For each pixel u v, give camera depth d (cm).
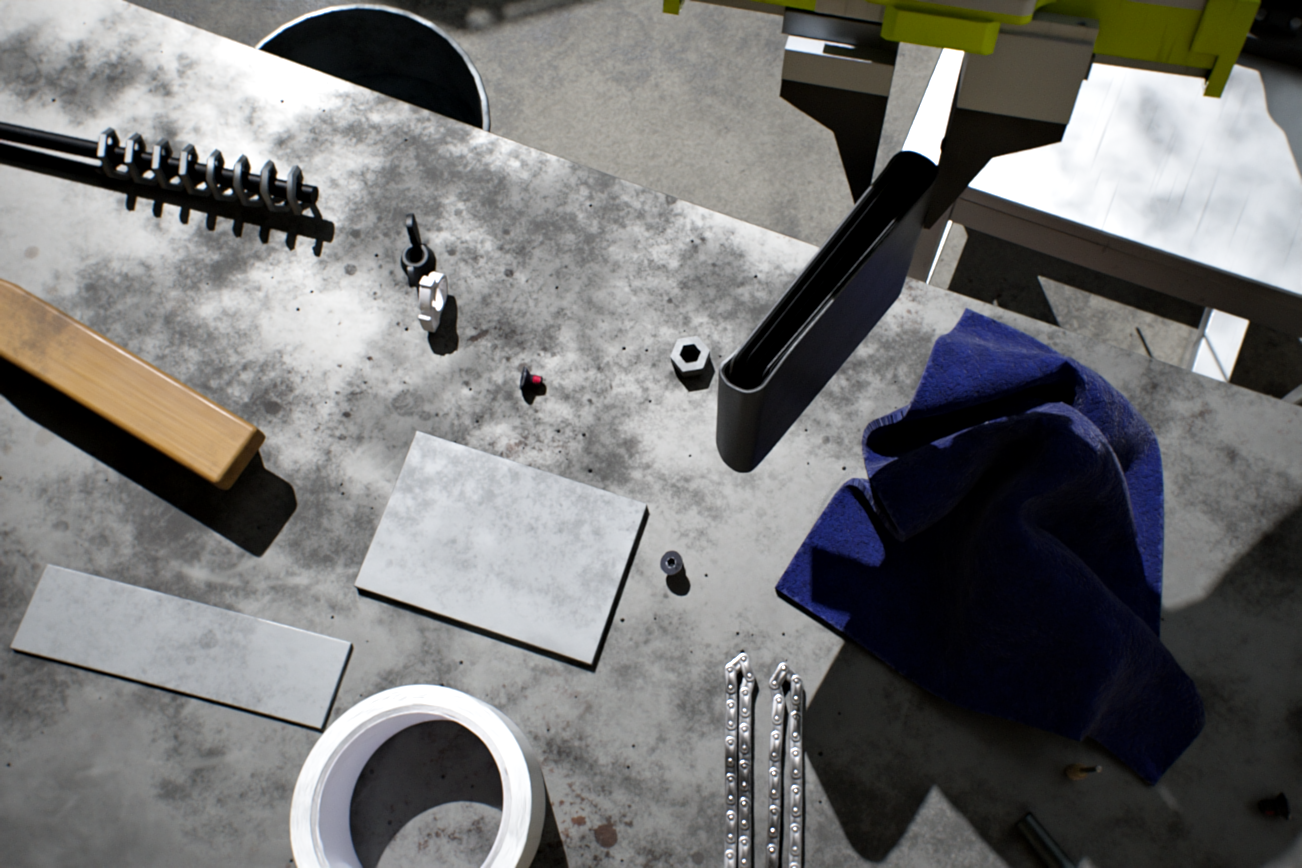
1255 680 61.8
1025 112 45.4
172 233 70.1
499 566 64.1
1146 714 60.2
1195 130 80.1
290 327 68.5
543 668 63.2
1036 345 66.0
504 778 57.4
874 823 60.7
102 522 66.1
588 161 159.0
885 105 46.5
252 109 71.9
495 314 68.2
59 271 69.8
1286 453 64.6
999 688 60.0
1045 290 152.2
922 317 67.2
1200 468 64.6
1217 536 63.7
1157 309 151.0
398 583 64.1
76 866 61.8
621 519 64.5
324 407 67.2
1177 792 60.7
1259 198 78.7
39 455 67.1
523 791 57.2
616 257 68.8
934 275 153.2
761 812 61.0
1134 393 65.7
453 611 63.6
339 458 66.5
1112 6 43.8
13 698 63.9
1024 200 79.3
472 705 58.3
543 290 68.5
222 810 62.1
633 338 67.6
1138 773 60.6
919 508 60.1
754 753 61.8
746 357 46.1
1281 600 62.8
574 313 68.1
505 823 56.9
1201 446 64.9
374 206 70.2
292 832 57.2
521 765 57.5
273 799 62.1
